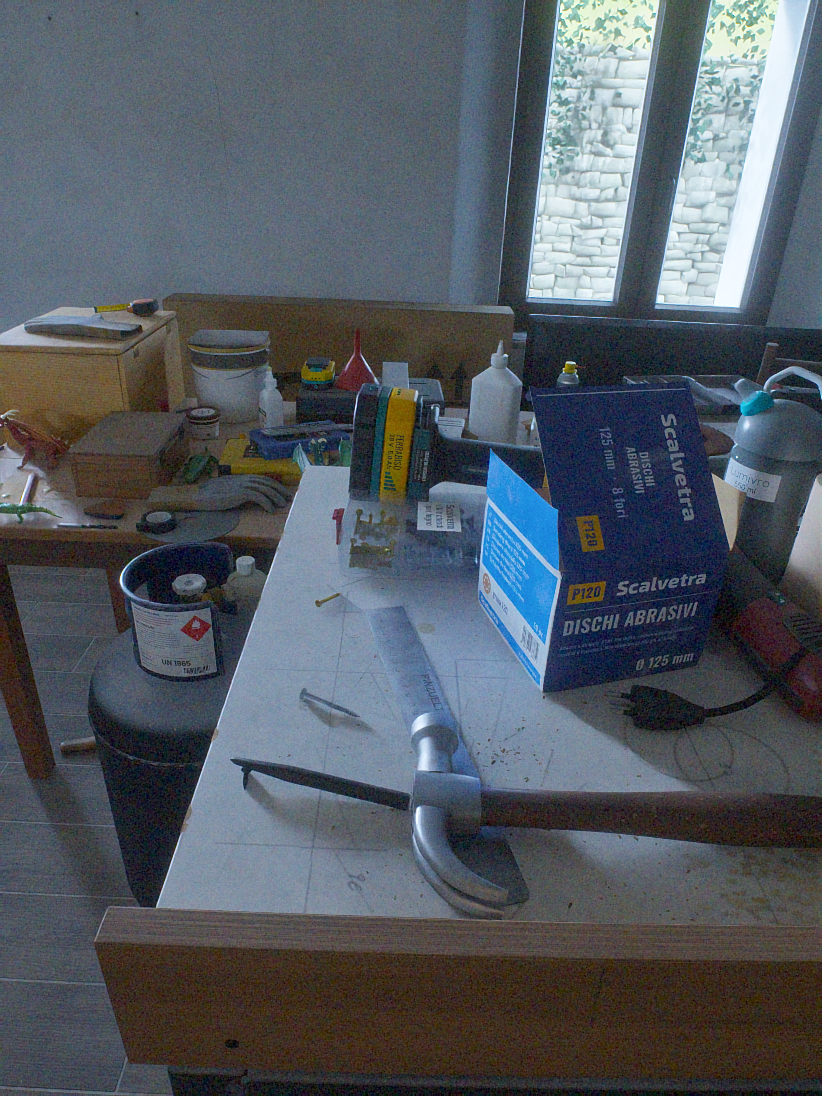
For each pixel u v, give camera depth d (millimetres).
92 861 1506
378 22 2394
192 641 1062
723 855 430
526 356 2900
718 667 593
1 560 1376
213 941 312
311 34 2413
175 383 1877
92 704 1120
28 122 2530
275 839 428
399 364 1827
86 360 1519
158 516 1310
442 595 673
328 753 491
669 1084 358
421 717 482
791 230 2924
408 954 311
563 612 520
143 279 2788
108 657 1169
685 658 583
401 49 2428
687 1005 328
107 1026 1220
